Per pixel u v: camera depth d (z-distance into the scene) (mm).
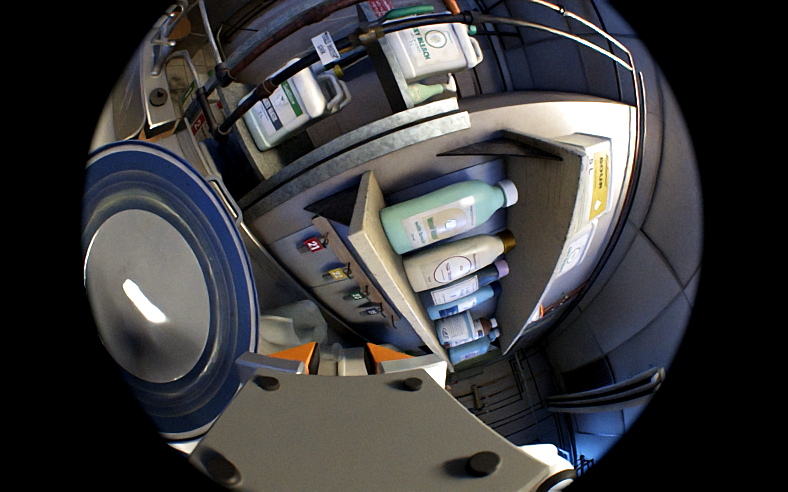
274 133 376
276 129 370
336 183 379
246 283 227
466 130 327
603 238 618
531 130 318
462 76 1214
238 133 323
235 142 487
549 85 781
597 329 749
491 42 913
